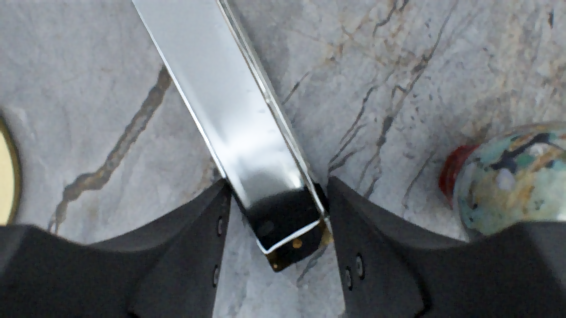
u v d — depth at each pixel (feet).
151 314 0.217
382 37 0.492
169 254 0.245
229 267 0.540
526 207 0.325
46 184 0.523
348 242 0.374
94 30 0.493
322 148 0.514
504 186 0.343
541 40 0.492
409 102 0.504
